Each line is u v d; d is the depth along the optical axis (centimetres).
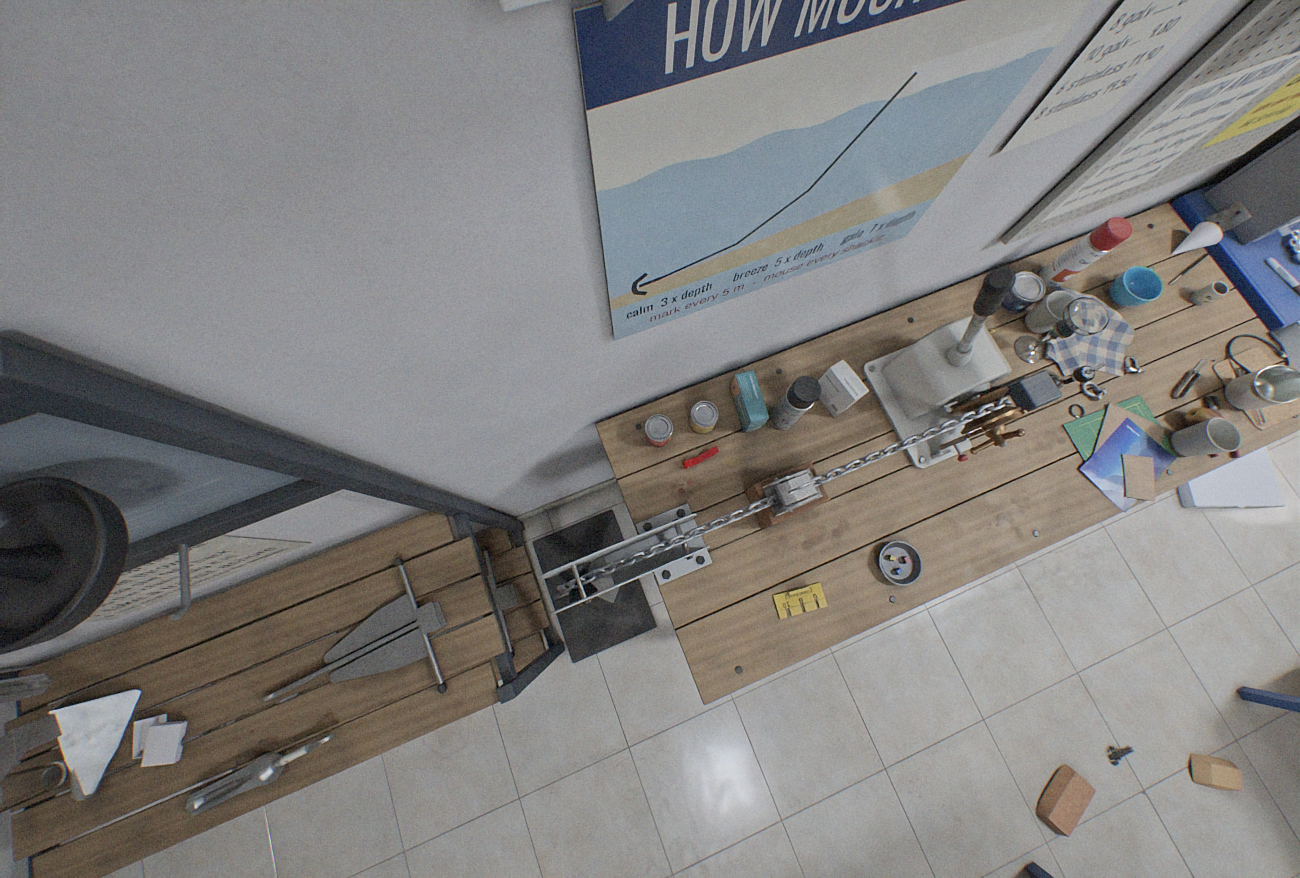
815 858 168.5
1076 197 101.3
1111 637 187.7
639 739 177.1
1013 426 119.0
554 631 186.0
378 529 132.9
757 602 108.1
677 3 36.0
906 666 184.3
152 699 117.1
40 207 33.0
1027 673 184.1
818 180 62.9
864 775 175.0
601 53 37.1
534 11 33.7
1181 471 116.6
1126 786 175.1
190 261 40.7
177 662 119.2
